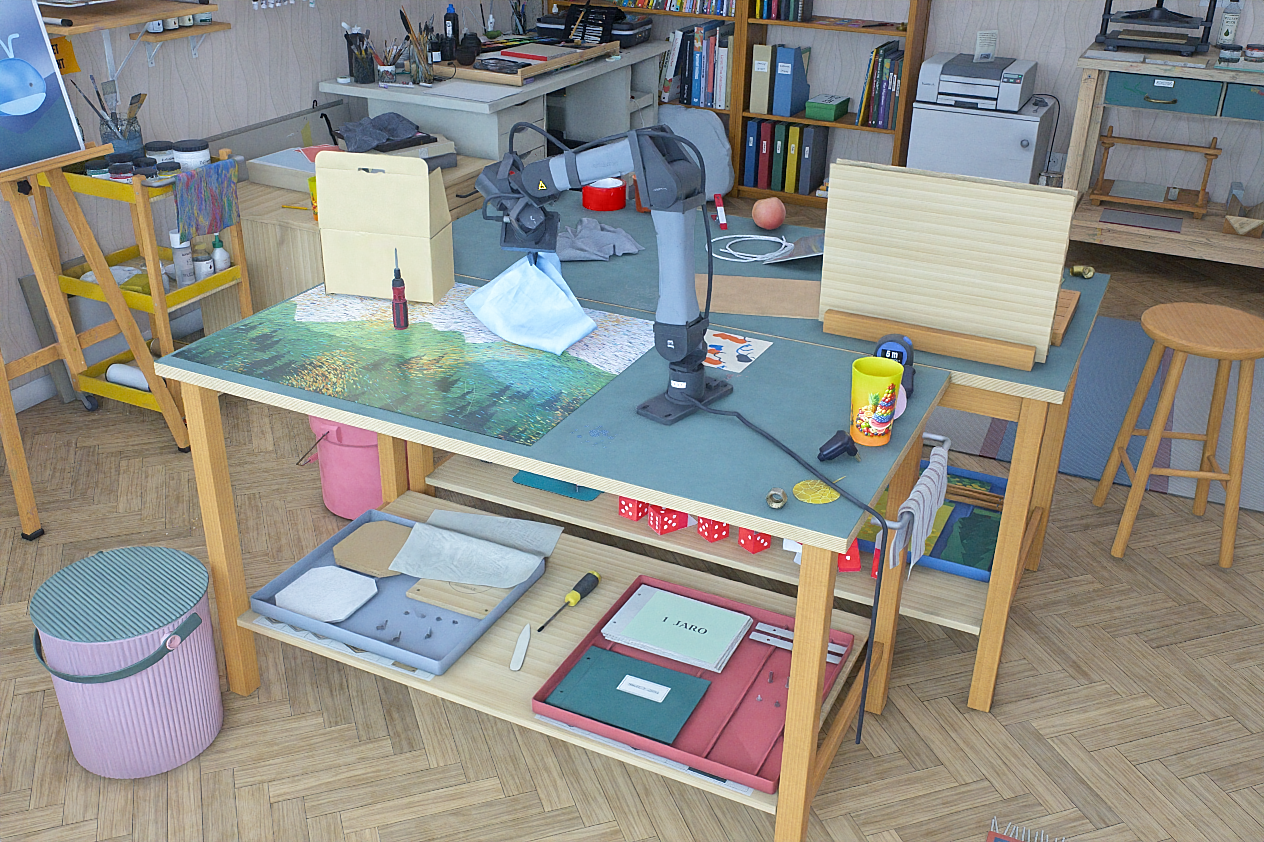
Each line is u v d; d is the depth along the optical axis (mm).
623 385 2146
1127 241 4933
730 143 5838
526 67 4599
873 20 5580
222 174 3385
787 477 1860
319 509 3218
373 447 3064
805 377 2194
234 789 2296
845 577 2623
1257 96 4506
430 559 2616
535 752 2404
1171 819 2279
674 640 2369
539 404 2068
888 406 1926
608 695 2230
